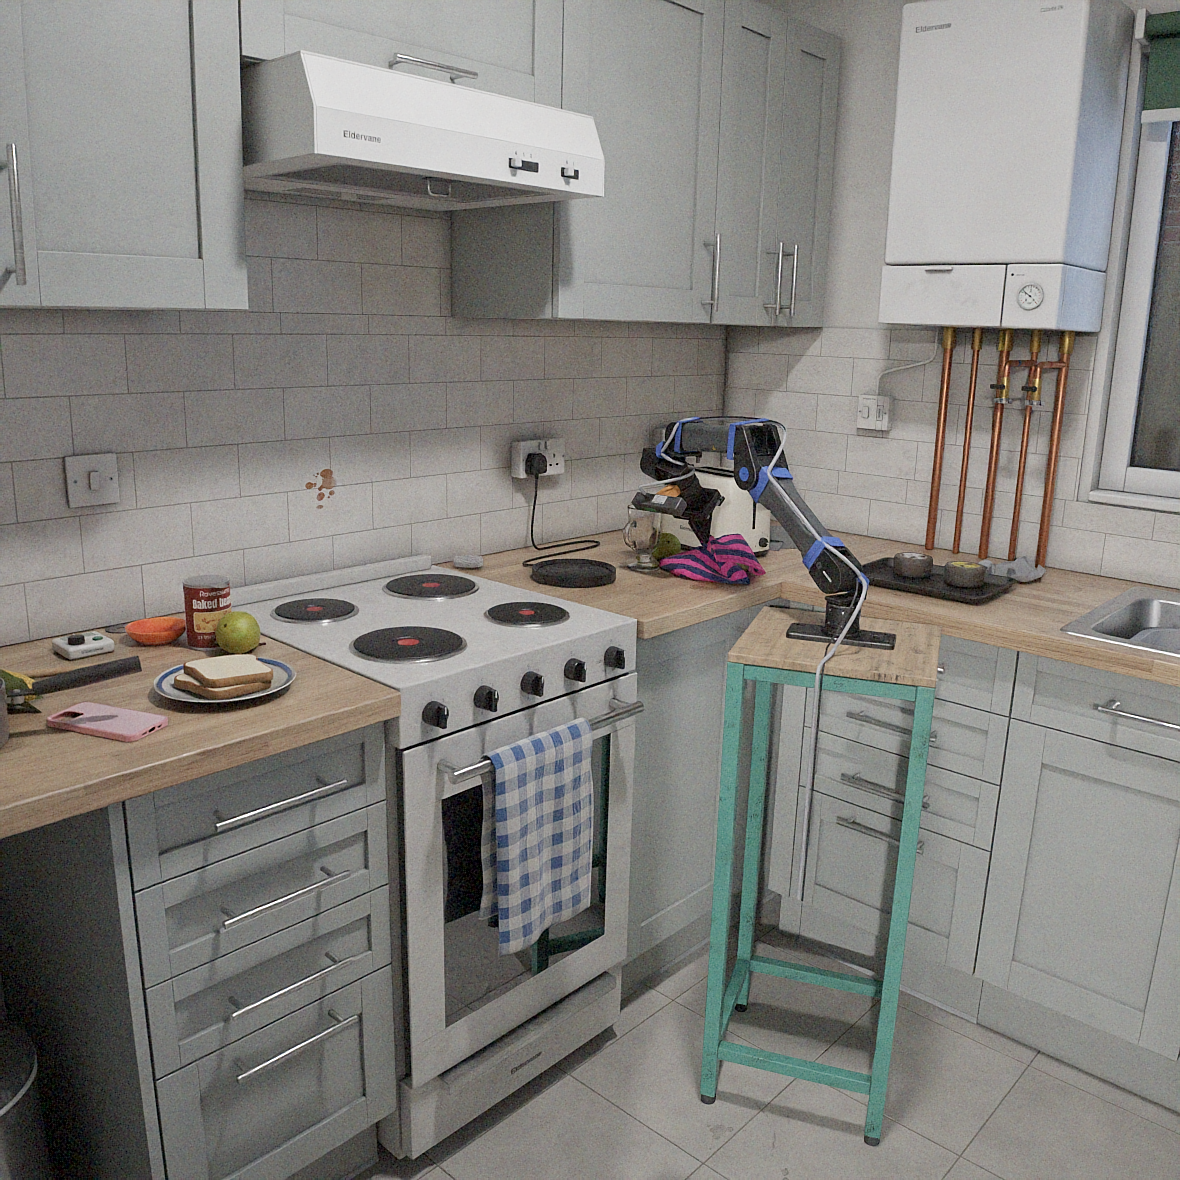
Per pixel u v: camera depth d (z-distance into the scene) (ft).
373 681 5.114
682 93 7.133
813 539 6.029
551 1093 6.491
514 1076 6.241
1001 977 6.815
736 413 9.795
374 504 7.111
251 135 4.994
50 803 3.810
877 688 5.490
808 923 8.101
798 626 6.154
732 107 7.520
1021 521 8.121
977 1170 5.906
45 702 4.702
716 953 6.160
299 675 5.168
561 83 6.288
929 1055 6.896
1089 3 6.356
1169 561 7.422
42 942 5.079
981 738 6.689
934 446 8.515
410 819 5.200
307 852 4.894
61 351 5.425
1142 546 7.533
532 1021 6.200
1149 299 7.431
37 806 3.775
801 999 7.482
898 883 5.678
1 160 4.102
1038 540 7.936
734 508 7.873
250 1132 4.958
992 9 6.736
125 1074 4.547
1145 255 7.375
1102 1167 5.919
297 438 6.578
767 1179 5.837
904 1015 7.314
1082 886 6.375
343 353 6.713
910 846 5.610
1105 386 7.607
